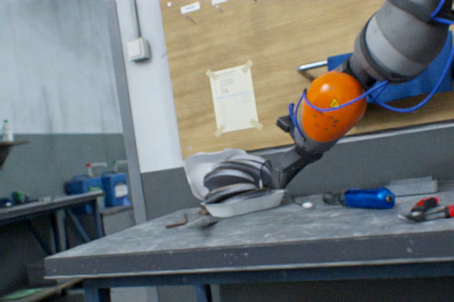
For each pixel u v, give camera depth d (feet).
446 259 2.104
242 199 3.693
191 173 4.290
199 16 4.891
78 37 15.521
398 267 2.353
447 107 4.006
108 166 16.024
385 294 4.326
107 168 15.953
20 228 12.057
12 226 11.827
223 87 4.809
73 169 14.315
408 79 2.552
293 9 4.498
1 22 12.482
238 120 4.757
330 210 3.263
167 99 5.152
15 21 12.964
